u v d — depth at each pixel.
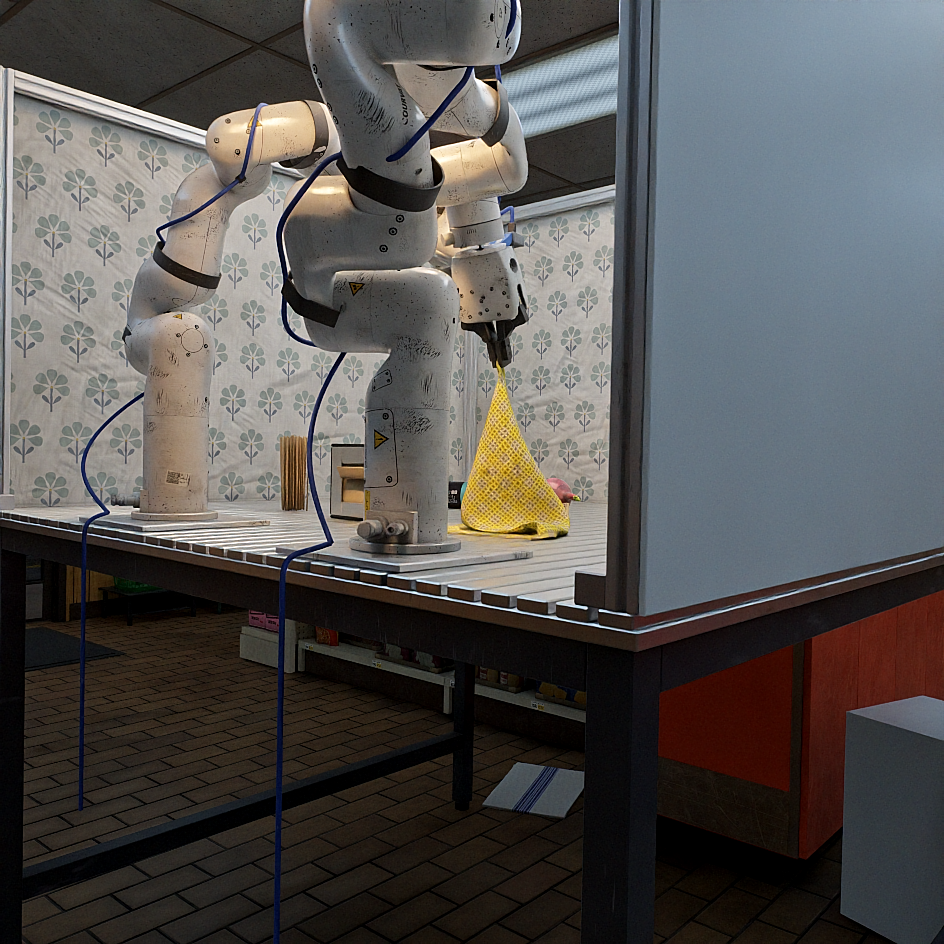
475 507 1.277
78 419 1.674
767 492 0.774
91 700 3.436
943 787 1.710
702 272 0.675
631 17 0.637
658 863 2.153
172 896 1.945
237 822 1.901
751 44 0.726
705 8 0.667
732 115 0.705
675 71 0.637
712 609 0.724
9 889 1.556
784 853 1.991
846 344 0.907
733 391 0.720
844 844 1.900
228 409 1.914
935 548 1.173
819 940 1.821
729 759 2.080
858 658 2.212
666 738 2.191
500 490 1.270
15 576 1.549
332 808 2.443
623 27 0.640
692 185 0.660
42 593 4.925
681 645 0.700
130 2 2.574
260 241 1.962
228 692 3.590
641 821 0.662
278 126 1.251
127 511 1.557
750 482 0.748
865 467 0.961
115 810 2.399
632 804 0.651
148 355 1.285
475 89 0.976
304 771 2.721
